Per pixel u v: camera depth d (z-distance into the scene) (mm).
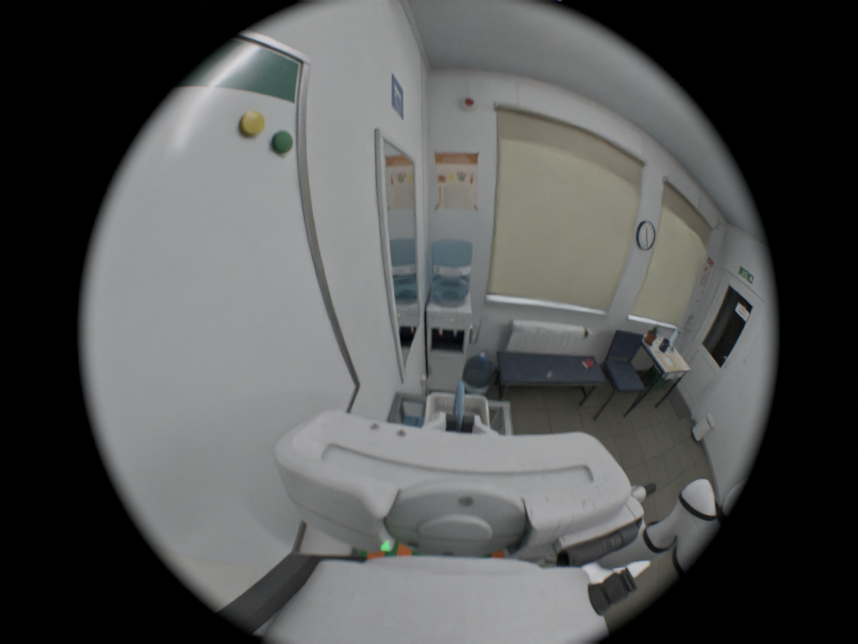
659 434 1025
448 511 54
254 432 136
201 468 61
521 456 88
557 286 1435
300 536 145
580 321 1602
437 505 55
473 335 1486
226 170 68
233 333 121
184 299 68
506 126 786
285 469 56
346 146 236
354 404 407
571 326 1595
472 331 1466
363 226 377
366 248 410
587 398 1682
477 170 1043
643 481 741
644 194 712
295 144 129
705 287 771
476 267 1491
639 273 1144
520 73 430
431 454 92
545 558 502
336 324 300
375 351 526
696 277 798
